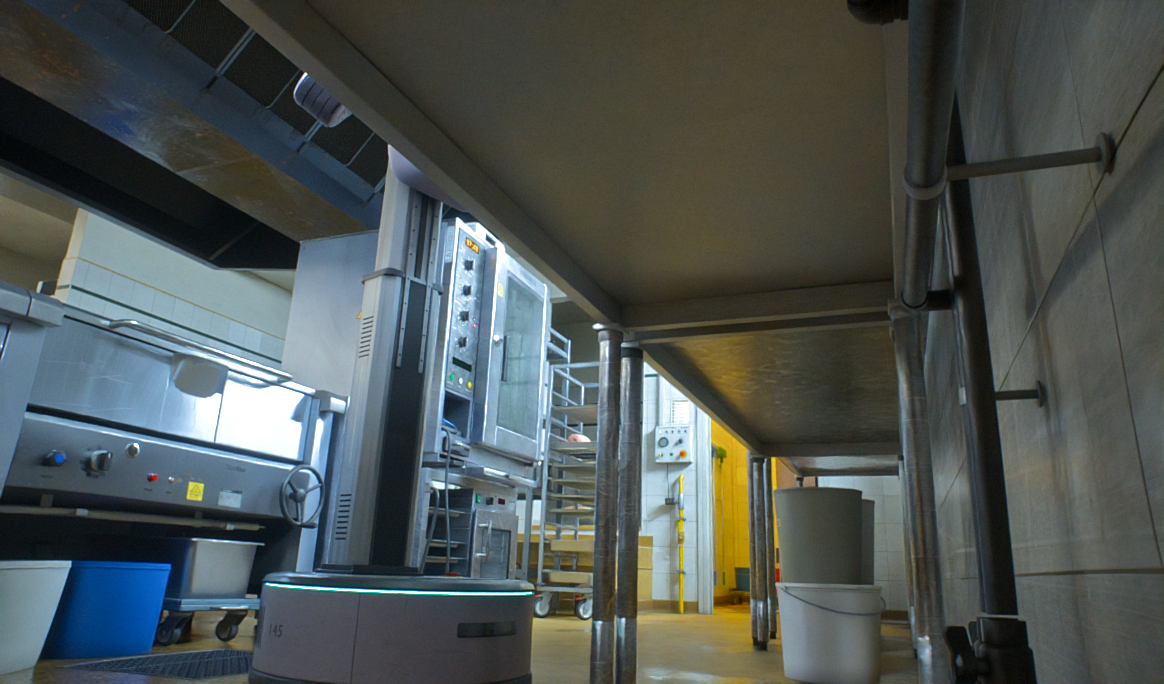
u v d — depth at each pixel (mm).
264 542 2755
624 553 1636
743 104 953
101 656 2064
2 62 2681
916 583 1301
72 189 4081
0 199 6037
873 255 1380
